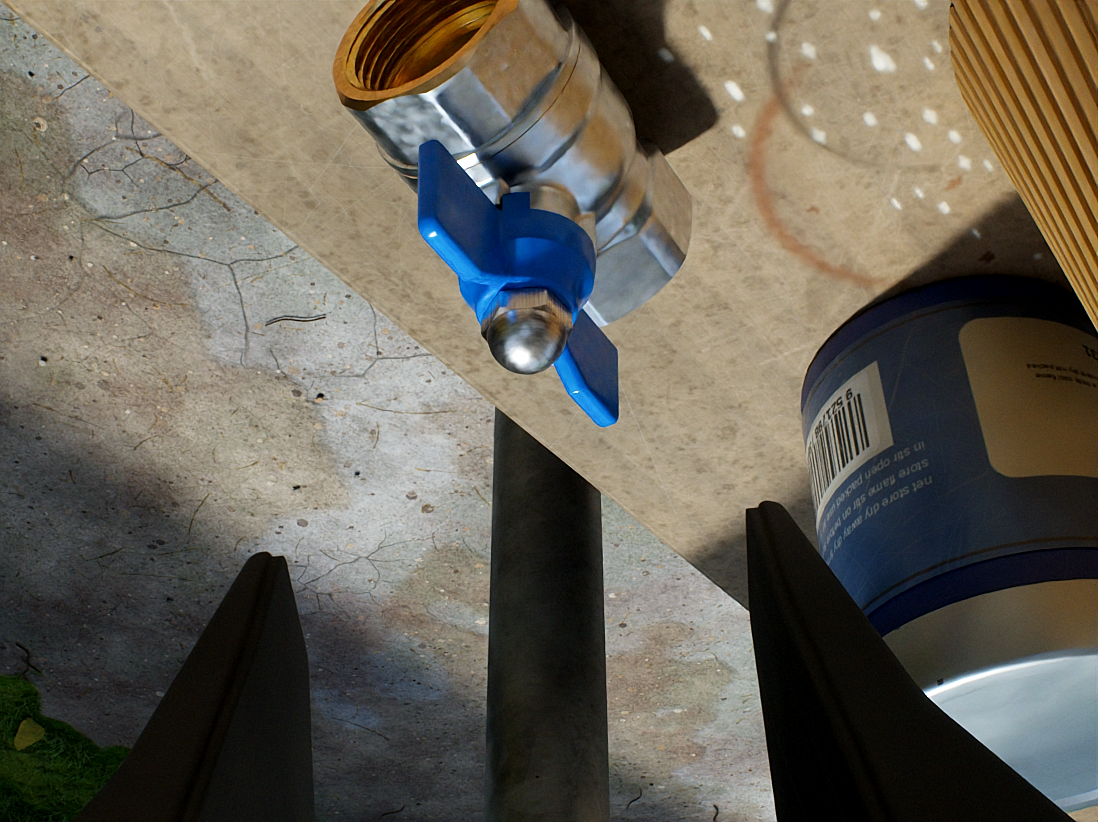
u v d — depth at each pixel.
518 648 0.450
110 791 0.084
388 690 2.199
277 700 0.103
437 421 1.643
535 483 0.490
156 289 1.465
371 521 1.812
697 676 2.153
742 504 0.373
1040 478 0.264
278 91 0.264
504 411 0.342
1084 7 0.203
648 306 0.311
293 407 1.624
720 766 2.433
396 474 1.728
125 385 1.593
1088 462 0.267
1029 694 0.251
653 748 2.369
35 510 1.804
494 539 0.490
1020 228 0.290
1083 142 0.201
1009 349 0.286
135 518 1.815
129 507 1.794
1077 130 0.202
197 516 1.809
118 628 2.055
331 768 2.453
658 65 0.258
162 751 0.088
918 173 0.279
